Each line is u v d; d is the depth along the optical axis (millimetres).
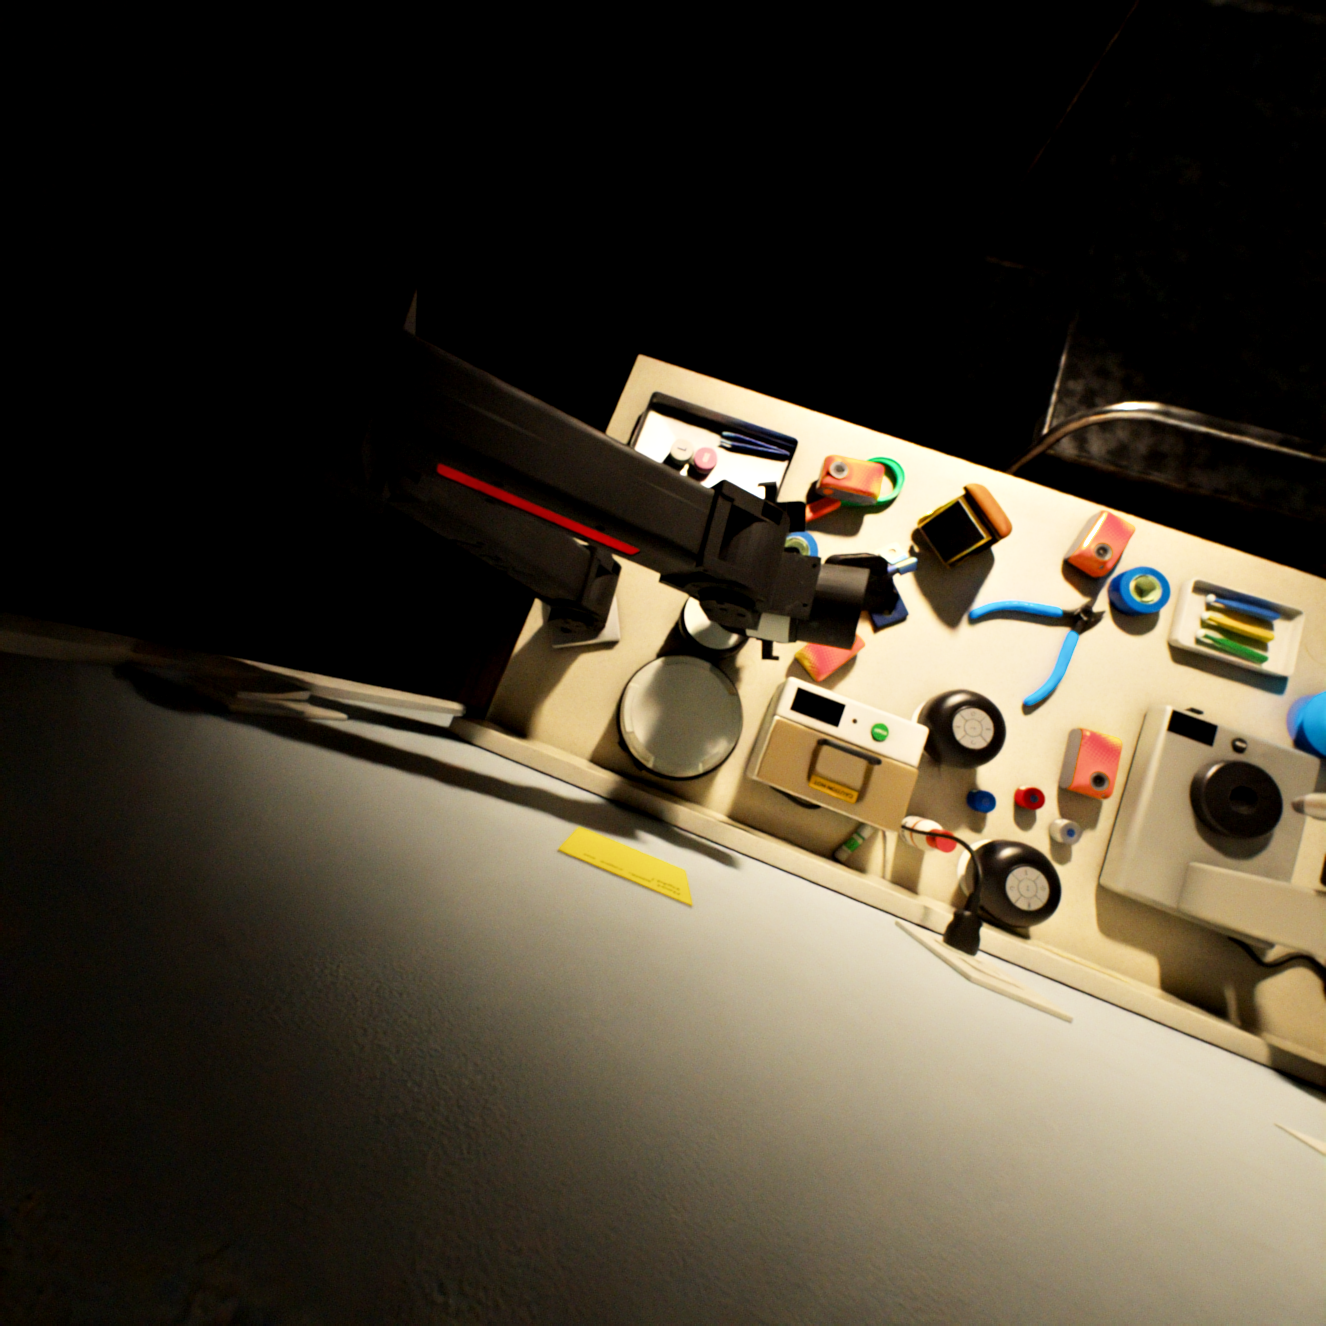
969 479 662
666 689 578
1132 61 889
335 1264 63
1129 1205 148
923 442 1353
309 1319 57
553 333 1710
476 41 1699
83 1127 67
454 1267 68
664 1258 80
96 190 865
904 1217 108
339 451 249
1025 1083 209
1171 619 630
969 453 1352
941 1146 140
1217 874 532
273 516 1431
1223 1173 197
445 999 120
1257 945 554
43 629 267
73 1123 67
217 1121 74
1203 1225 153
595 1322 68
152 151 910
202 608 1400
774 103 1790
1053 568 644
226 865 140
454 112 1720
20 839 118
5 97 744
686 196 1757
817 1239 94
